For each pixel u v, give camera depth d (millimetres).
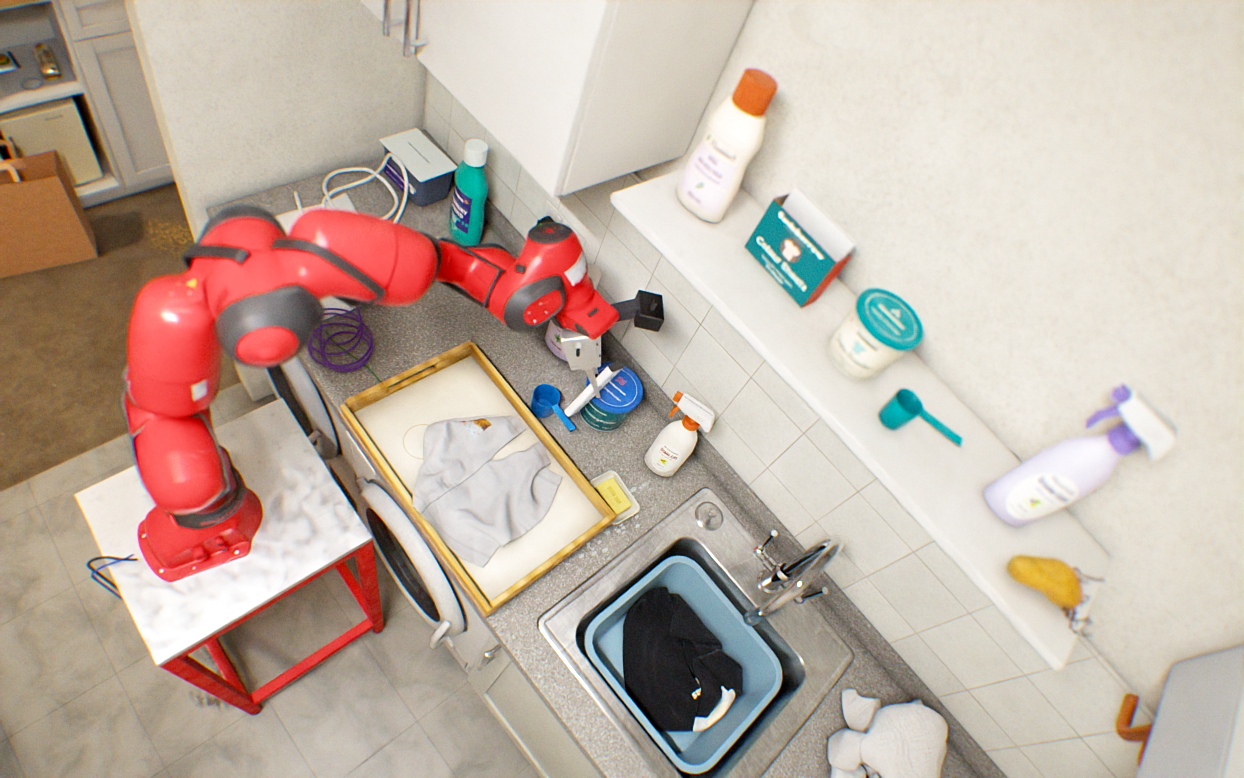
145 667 1631
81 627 1627
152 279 2271
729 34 914
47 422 1882
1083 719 1005
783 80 919
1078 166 692
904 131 826
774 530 1267
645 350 1454
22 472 1781
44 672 1539
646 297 1114
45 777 1418
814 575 1010
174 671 1061
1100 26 613
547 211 1483
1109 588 885
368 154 1685
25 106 1978
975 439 901
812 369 874
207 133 1318
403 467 1221
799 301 933
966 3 698
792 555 1380
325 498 1236
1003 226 787
